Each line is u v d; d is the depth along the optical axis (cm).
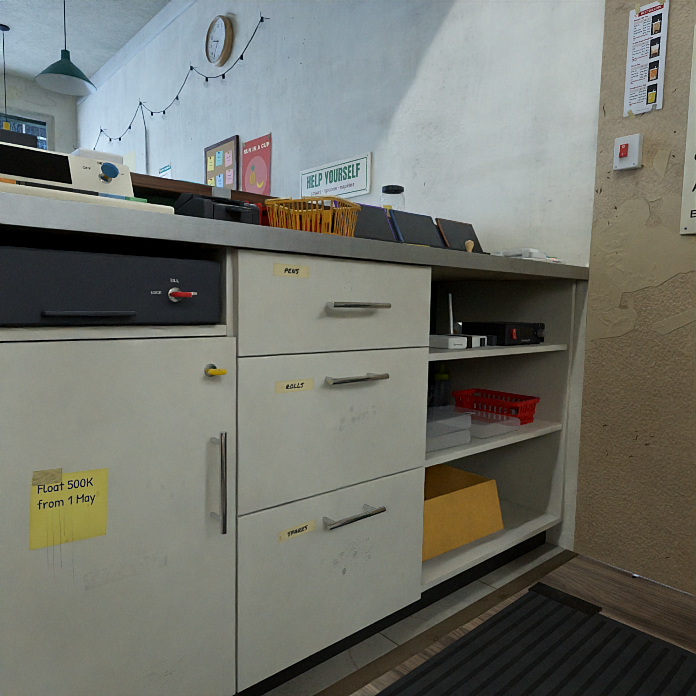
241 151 321.3
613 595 152.0
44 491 74.5
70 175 93.3
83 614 79.3
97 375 77.9
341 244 103.2
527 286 184.5
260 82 303.1
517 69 185.9
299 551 105.0
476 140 199.5
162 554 86.6
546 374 180.7
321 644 110.8
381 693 111.1
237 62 320.2
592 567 168.2
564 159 175.0
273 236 93.1
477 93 198.2
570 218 174.4
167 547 87.0
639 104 157.3
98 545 79.9
